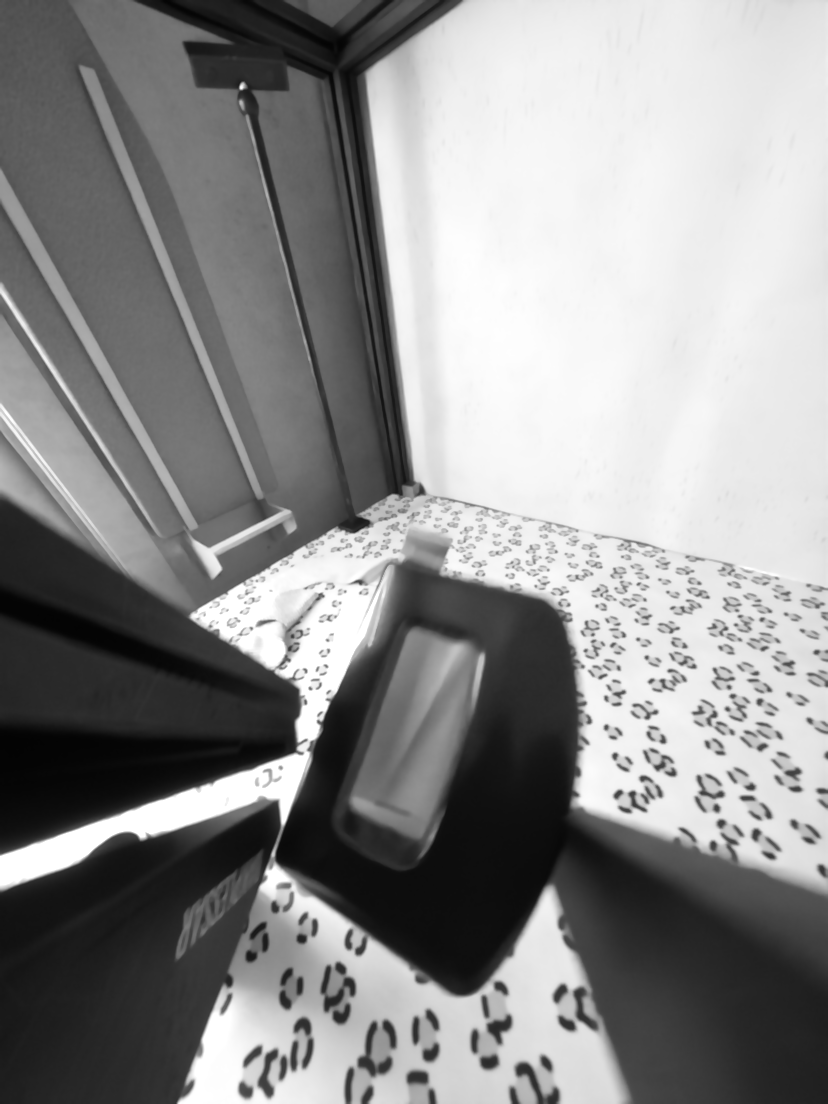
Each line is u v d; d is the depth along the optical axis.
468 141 0.535
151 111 0.589
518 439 0.730
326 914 0.302
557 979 0.259
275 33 0.479
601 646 0.498
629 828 0.074
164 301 0.627
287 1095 0.232
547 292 0.569
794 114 0.363
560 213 0.510
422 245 0.651
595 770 0.370
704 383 0.513
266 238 0.776
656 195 0.446
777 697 0.412
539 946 0.274
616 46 0.407
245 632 0.603
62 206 0.507
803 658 0.449
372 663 0.110
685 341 0.502
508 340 0.644
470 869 0.083
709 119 0.394
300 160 0.784
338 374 1.021
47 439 0.593
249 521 0.931
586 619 0.542
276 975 0.276
